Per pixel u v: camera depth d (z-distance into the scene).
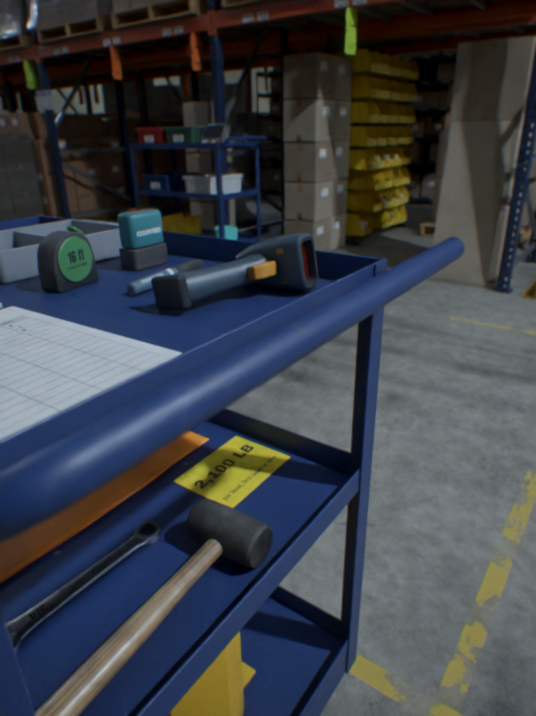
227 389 0.250
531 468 1.705
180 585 0.558
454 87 3.467
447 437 1.885
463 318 3.064
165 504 0.727
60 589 0.583
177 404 0.227
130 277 0.713
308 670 0.871
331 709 1.003
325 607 1.220
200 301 0.606
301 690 0.839
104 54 5.865
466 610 1.205
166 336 0.504
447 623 1.174
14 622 0.544
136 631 0.509
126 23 4.760
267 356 0.276
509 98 3.307
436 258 0.478
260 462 0.814
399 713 0.993
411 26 4.255
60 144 6.138
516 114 3.315
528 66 3.190
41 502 0.181
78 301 0.614
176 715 0.648
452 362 2.490
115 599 0.579
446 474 1.684
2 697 0.305
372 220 5.384
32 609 0.559
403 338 2.785
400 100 5.109
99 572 0.605
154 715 0.447
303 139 4.207
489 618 1.184
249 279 0.608
